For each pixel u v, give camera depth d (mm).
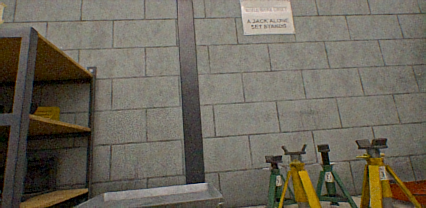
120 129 1310
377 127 1439
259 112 1400
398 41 1602
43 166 1233
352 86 1492
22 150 743
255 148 1347
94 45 1416
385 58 1561
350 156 1382
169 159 1293
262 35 1526
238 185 1291
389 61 1558
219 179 1290
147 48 1439
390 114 1467
